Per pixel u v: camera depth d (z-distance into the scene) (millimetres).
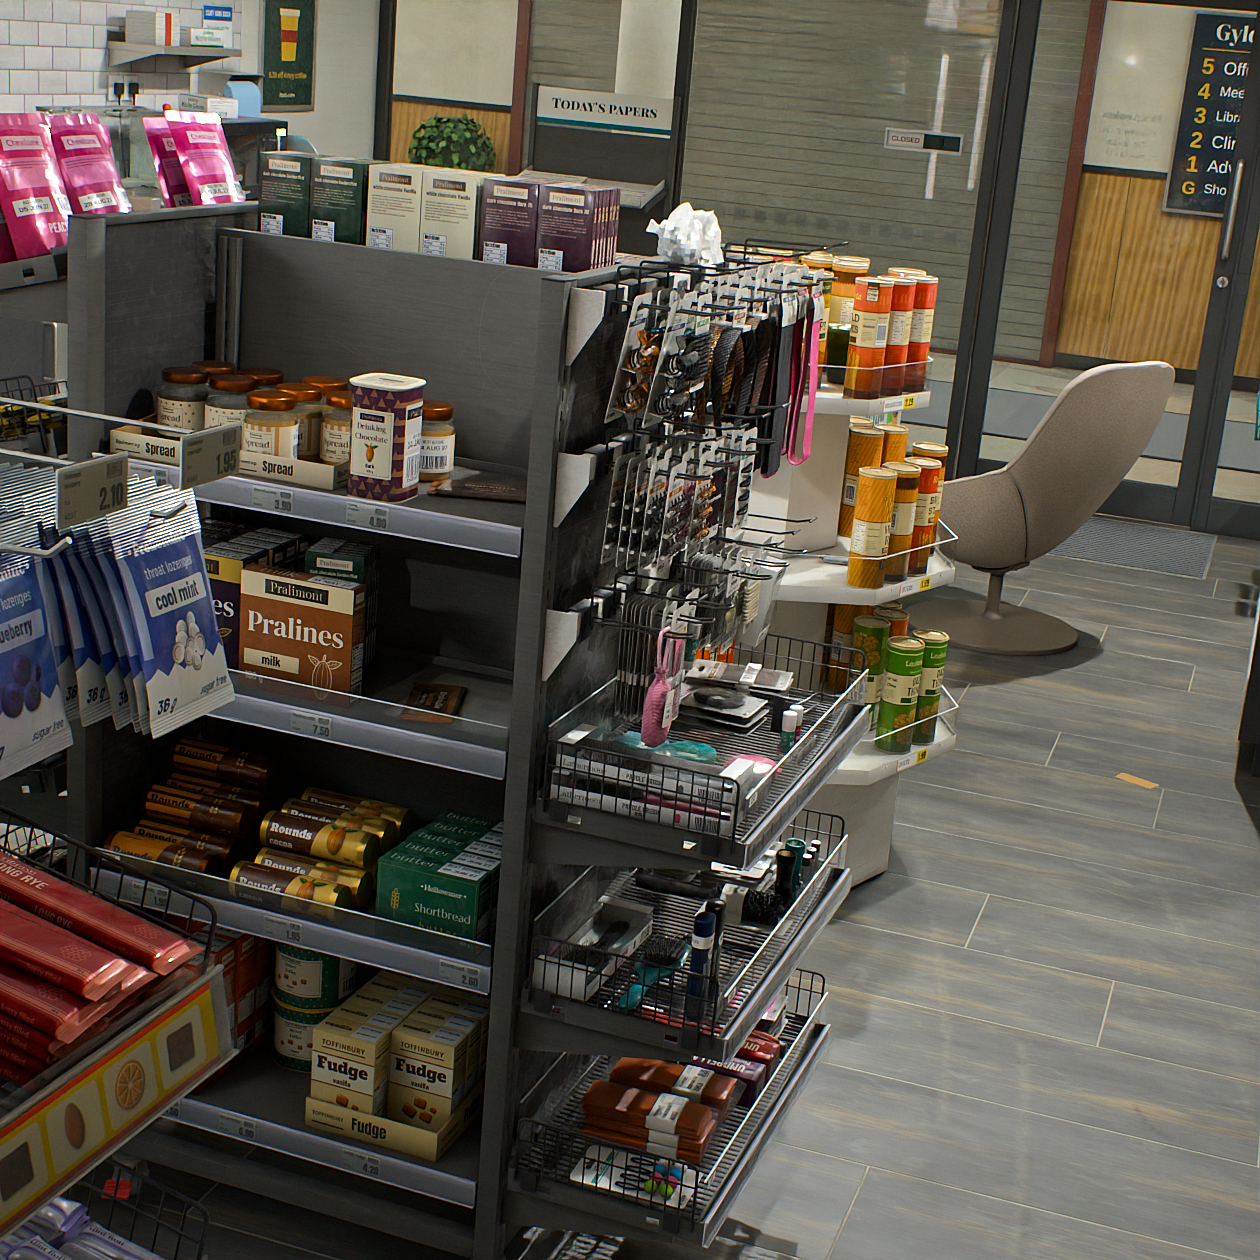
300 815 2846
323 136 8358
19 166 2637
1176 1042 3759
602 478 2455
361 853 2757
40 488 1321
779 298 2816
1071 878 4480
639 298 2353
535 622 2460
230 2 7468
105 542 1282
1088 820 4837
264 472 2595
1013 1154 3322
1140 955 4118
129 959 1410
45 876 1468
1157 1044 3745
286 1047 2959
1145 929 4246
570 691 2632
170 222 2734
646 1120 2741
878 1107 3432
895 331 3979
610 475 2481
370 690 2726
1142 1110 3500
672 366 2389
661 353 2351
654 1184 2654
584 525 2569
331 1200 2807
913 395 4054
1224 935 4251
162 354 2774
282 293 2823
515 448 2755
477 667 2838
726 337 2498
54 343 5556
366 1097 2778
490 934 2682
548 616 2473
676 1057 2567
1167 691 5915
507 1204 2719
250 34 7664
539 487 2413
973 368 8203
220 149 3097
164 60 7118
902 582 4028
